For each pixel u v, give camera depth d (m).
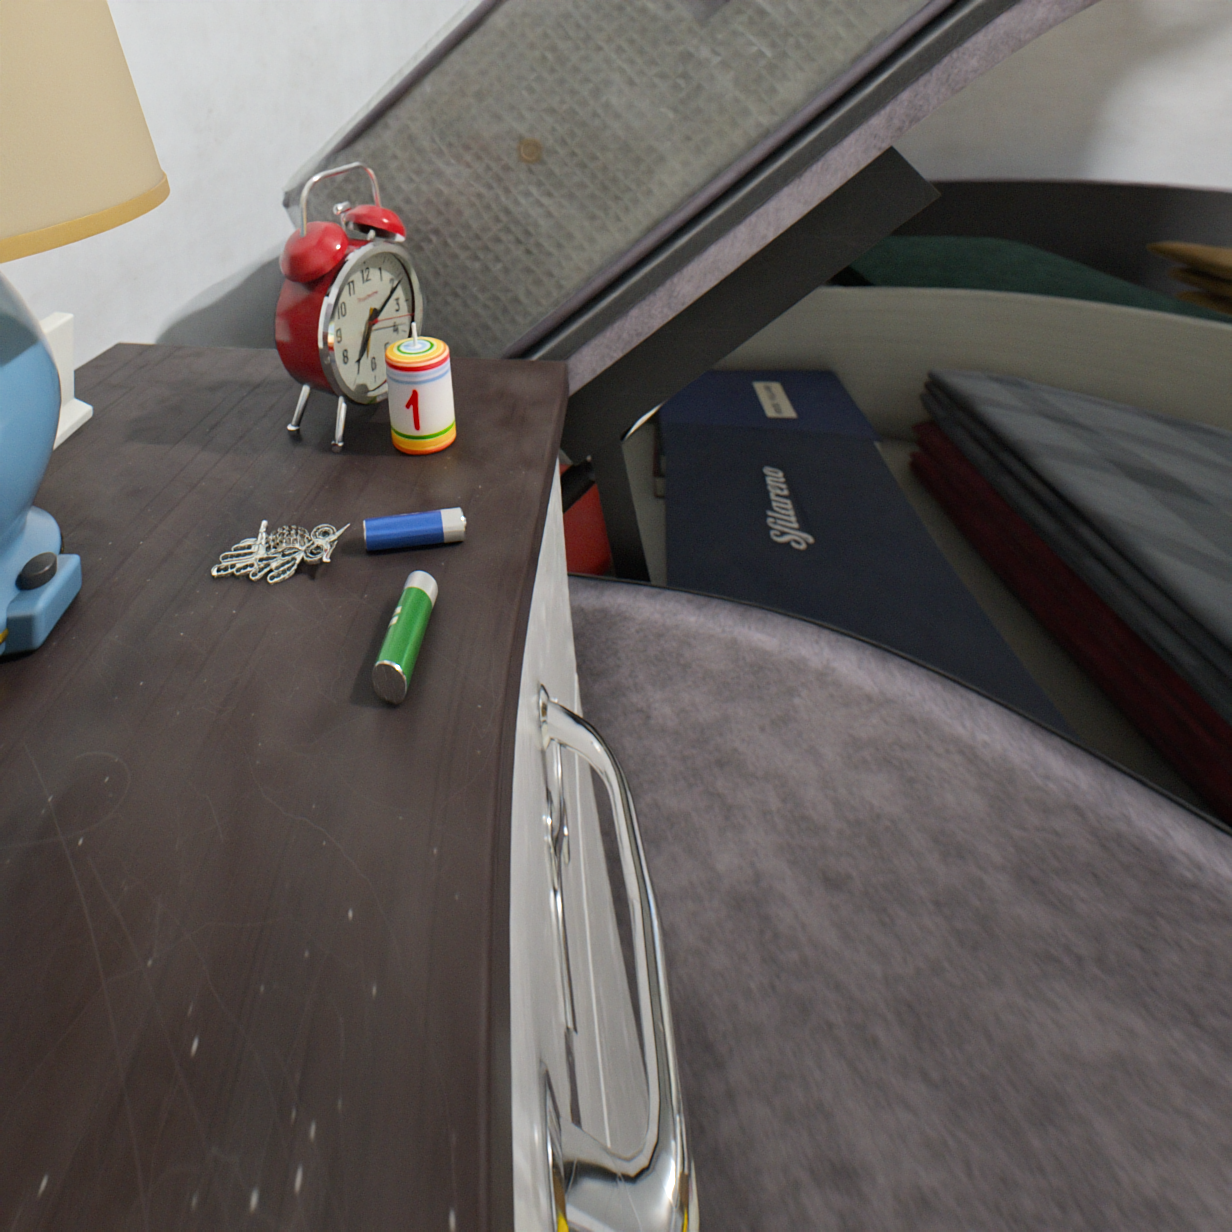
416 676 0.295
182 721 0.292
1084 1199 0.549
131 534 0.398
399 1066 0.226
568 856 0.417
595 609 0.601
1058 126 1.895
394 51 1.610
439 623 0.319
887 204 0.558
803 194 0.545
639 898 0.347
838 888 0.565
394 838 0.252
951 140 1.958
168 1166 0.226
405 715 0.282
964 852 0.544
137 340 0.740
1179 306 1.262
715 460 0.962
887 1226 0.576
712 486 0.910
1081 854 0.530
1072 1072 0.544
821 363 1.221
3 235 0.273
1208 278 1.547
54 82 0.307
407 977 0.233
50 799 0.282
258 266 0.980
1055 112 1.895
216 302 0.879
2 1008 0.252
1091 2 0.492
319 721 0.283
